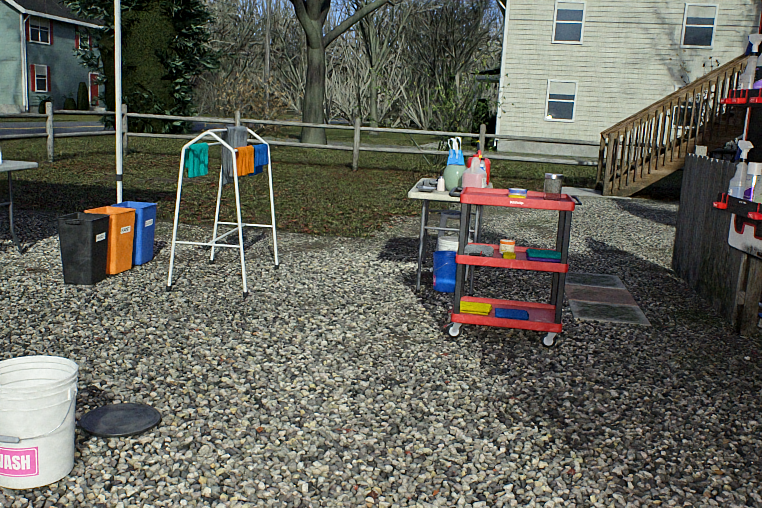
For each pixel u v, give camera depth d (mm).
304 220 8741
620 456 2985
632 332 4758
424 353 4125
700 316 5224
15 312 4467
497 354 4200
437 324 4697
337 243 7276
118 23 5863
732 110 13610
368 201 10783
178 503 2456
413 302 5204
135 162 15178
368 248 7093
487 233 8372
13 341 3939
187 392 3371
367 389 3529
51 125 13885
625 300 5562
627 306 5383
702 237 5664
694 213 5956
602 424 3287
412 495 2609
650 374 3997
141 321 4440
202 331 4288
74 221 5024
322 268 6152
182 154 4947
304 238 7448
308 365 3840
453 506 2534
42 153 15353
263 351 3990
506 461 2872
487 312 4436
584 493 2670
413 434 3130
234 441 2931
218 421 3091
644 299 5675
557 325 4224
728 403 3609
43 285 5078
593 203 11995
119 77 5946
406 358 4005
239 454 2808
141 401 3285
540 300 5468
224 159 5380
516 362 4049
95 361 3693
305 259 6435
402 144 28310
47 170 12520
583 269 6659
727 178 5159
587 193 13539
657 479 2814
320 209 9688
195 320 4498
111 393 3321
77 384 3408
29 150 16158
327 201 10580
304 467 2763
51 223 7487
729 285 4917
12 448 2437
